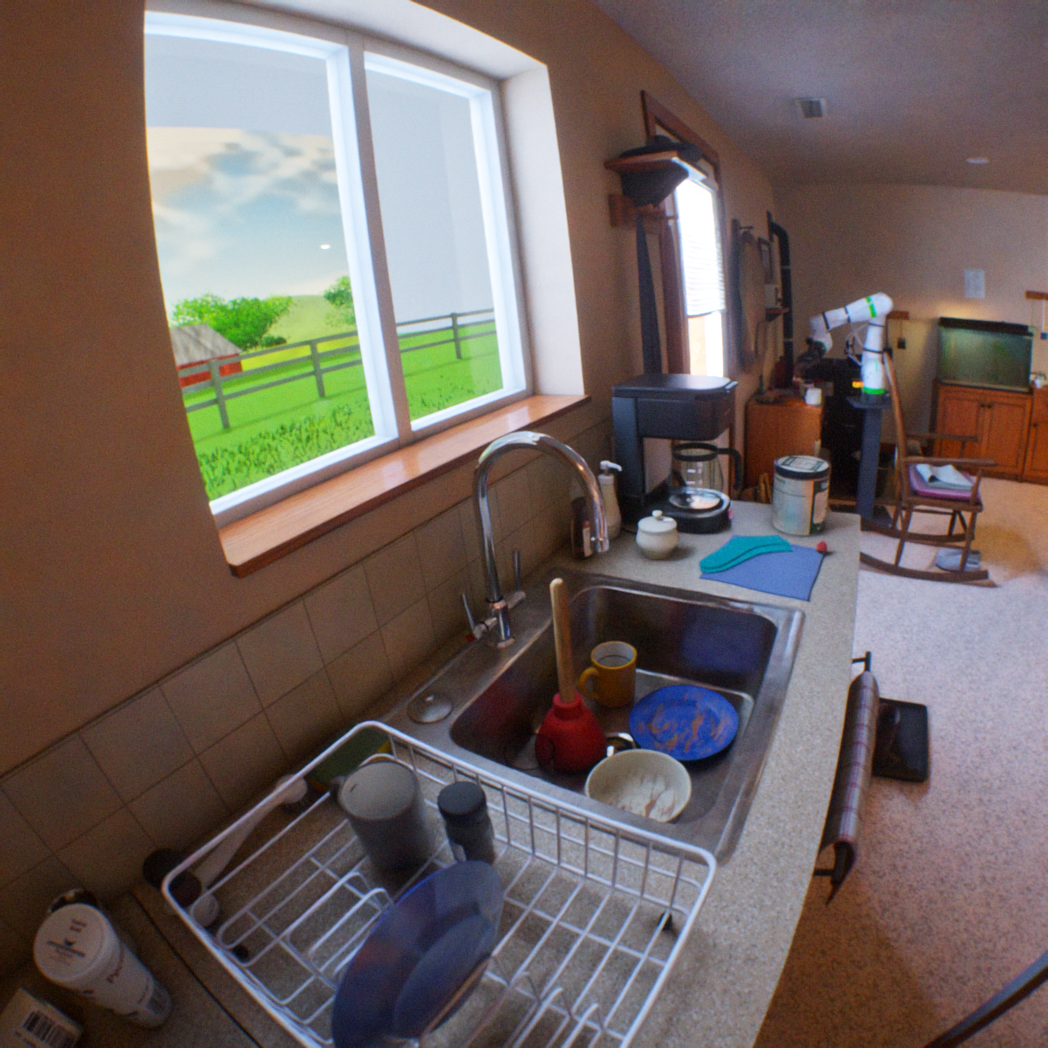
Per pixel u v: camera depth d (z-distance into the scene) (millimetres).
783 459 1160
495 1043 322
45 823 380
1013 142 1723
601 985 367
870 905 1008
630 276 1442
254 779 616
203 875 473
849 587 906
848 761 588
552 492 1176
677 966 372
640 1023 249
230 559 594
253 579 616
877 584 2422
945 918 879
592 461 1324
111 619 468
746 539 1130
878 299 2596
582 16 1099
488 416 1148
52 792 393
